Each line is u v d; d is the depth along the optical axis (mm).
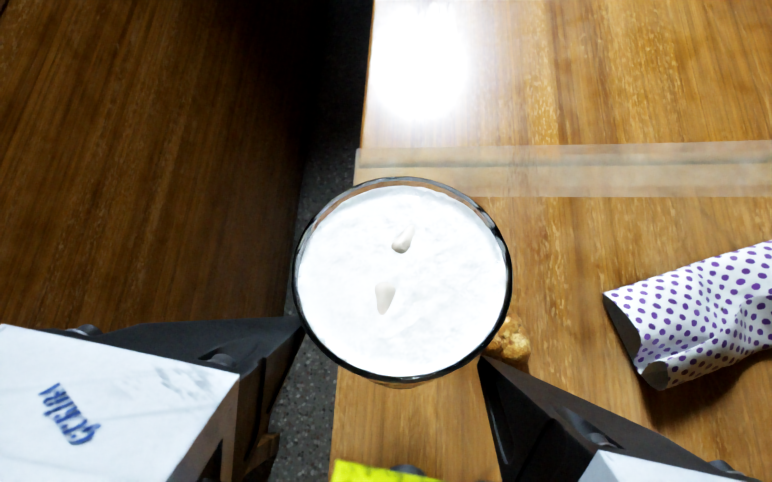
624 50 354
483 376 117
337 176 1359
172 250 687
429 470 270
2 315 416
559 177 324
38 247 451
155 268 645
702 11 354
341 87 1485
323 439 1091
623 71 347
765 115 313
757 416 250
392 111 372
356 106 1444
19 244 431
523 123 346
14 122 423
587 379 273
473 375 286
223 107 843
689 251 289
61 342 55
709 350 232
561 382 275
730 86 326
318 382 1144
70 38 486
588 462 60
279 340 87
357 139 1396
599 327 282
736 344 239
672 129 322
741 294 269
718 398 257
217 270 838
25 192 436
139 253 608
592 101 342
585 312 287
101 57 531
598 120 335
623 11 368
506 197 326
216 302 836
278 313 1188
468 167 340
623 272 292
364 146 365
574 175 322
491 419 103
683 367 232
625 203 308
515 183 328
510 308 297
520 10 388
